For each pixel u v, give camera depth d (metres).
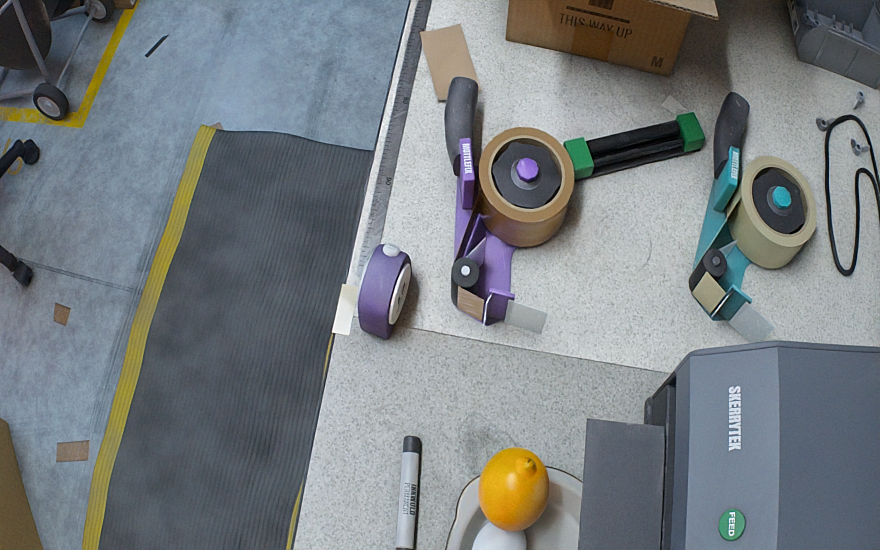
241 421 1.536
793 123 0.796
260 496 1.474
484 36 0.841
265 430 1.533
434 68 0.818
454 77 0.765
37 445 1.505
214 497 1.469
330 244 1.723
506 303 0.656
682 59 0.832
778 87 0.819
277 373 1.587
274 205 1.769
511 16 0.800
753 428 0.480
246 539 1.434
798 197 0.694
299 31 2.022
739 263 0.715
